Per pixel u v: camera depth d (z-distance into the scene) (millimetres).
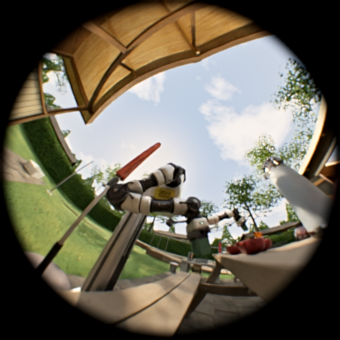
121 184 279
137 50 614
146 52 668
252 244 110
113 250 201
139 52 650
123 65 645
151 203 256
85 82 791
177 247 4015
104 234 1953
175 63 858
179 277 366
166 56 753
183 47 607
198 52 605
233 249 207
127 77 968
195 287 213
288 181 76
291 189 64
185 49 634
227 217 468
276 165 119
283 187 87
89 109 1153
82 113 1223
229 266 85
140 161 1029
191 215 241
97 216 3399
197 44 509
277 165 116
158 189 471
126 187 273
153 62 826
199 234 169
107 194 226
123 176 754
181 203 265
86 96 994
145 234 5645
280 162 111
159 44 565
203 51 590
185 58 755
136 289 127
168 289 181
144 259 1582
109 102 1283
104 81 759
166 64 850
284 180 87
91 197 3394
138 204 234
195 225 193
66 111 670
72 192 2427
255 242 108
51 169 1583
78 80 653
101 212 3713
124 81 1011
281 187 94
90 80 804
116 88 1072
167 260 2044
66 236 177
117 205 225
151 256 2274
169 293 147
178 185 485
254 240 114
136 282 435
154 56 742
